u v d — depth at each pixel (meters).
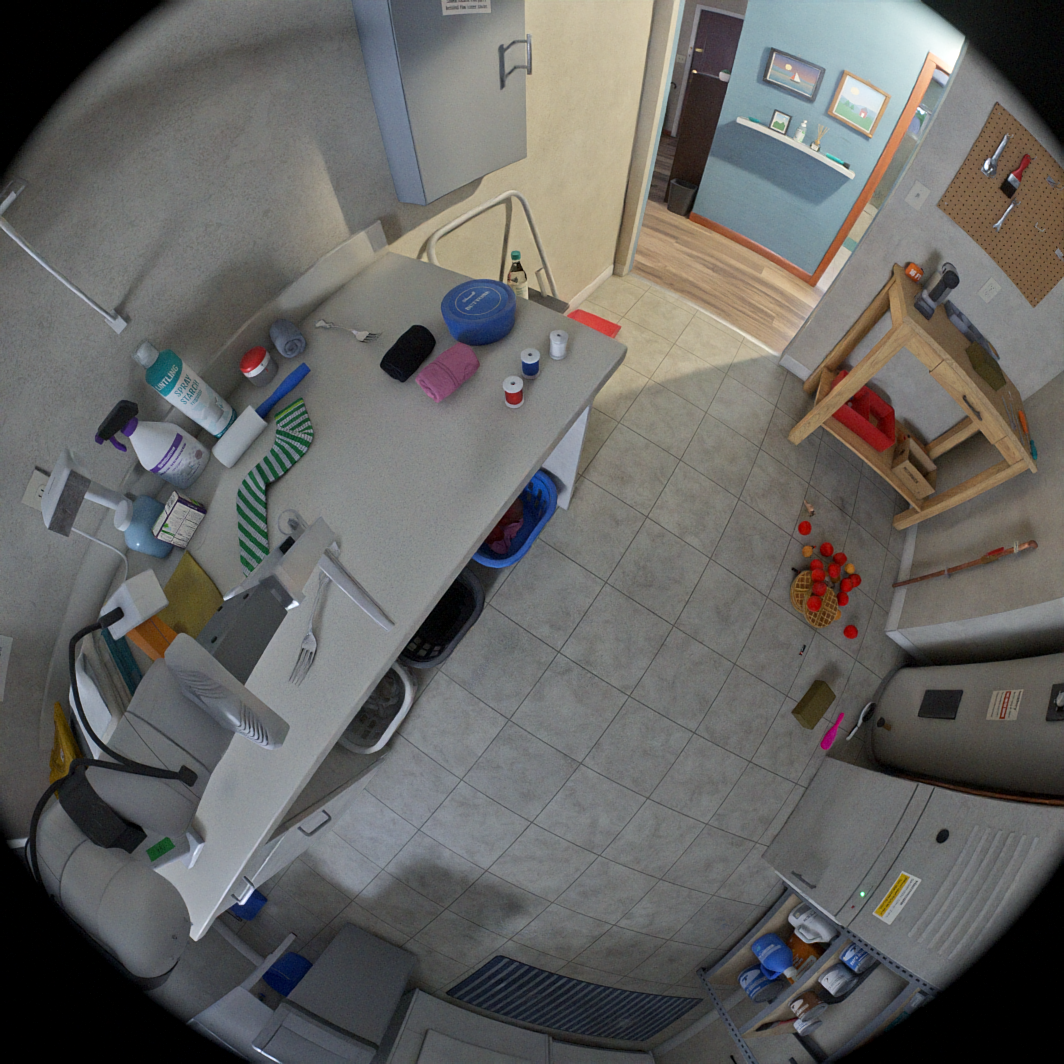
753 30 0.658
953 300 0.754
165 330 0.374
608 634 1.285
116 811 0.060
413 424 0.533
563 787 1.092
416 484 0.501
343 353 0.586
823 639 1.252
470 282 0.567
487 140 0.575
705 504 1.451
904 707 0.937
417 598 0.450
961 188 0.387
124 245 0.219
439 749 1.134
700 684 1.216
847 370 1.452
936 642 0.996
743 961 0.618
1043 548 0.485
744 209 1.891
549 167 0.913
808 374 1.647
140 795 0.075
